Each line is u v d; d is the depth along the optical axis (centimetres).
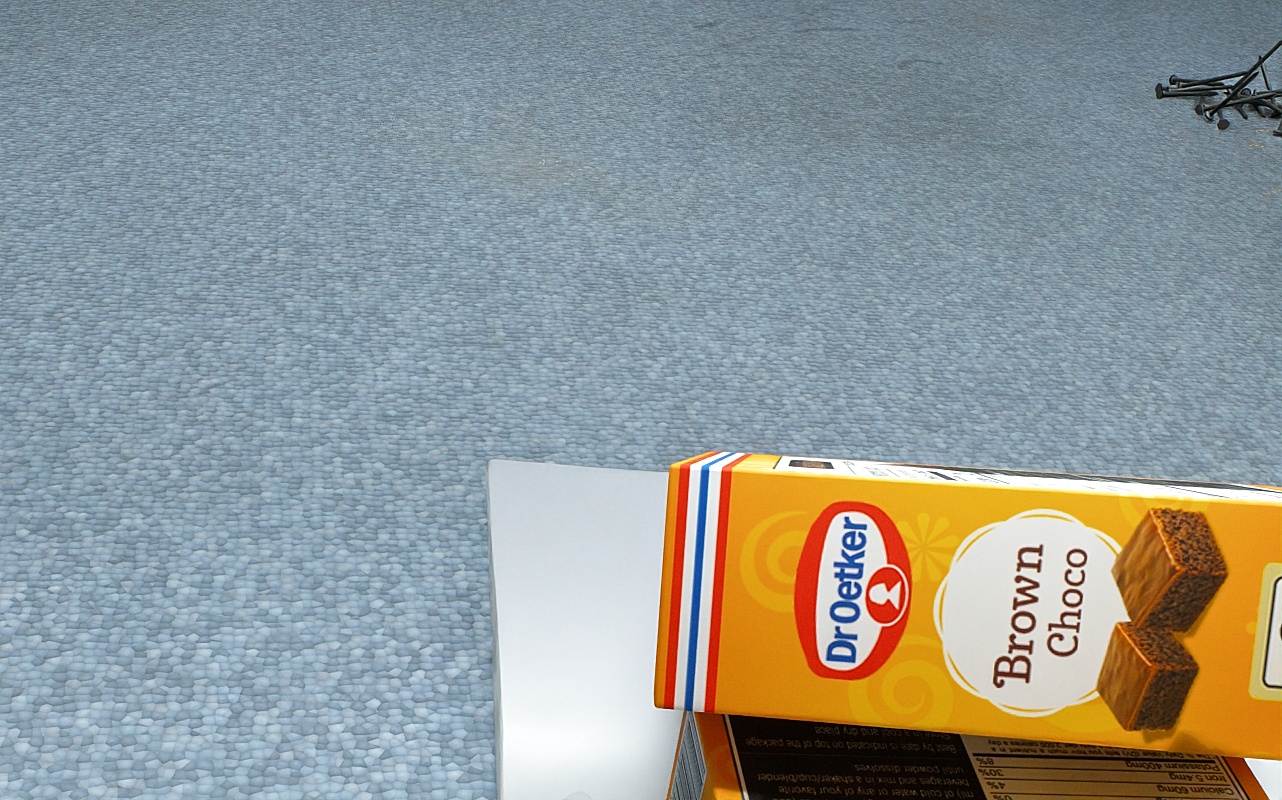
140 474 58.2
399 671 50.5
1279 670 35.5
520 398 66.4
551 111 96.8
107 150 83.5
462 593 54.4
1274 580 35.2
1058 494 35.6
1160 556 35.5
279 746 47.0
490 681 50.6
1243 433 71.5
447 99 96.4
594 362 69.9
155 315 68.7
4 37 96.4
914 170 95.6
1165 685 35.9
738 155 94.2
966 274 83.1
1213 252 90.0
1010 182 95.8
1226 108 114.5
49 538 54.3
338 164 85.6
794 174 92.6
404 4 112.1
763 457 47.7
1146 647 35.8
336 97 94.4
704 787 39.5
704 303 76.3
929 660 36.6
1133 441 69.6
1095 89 114.6
